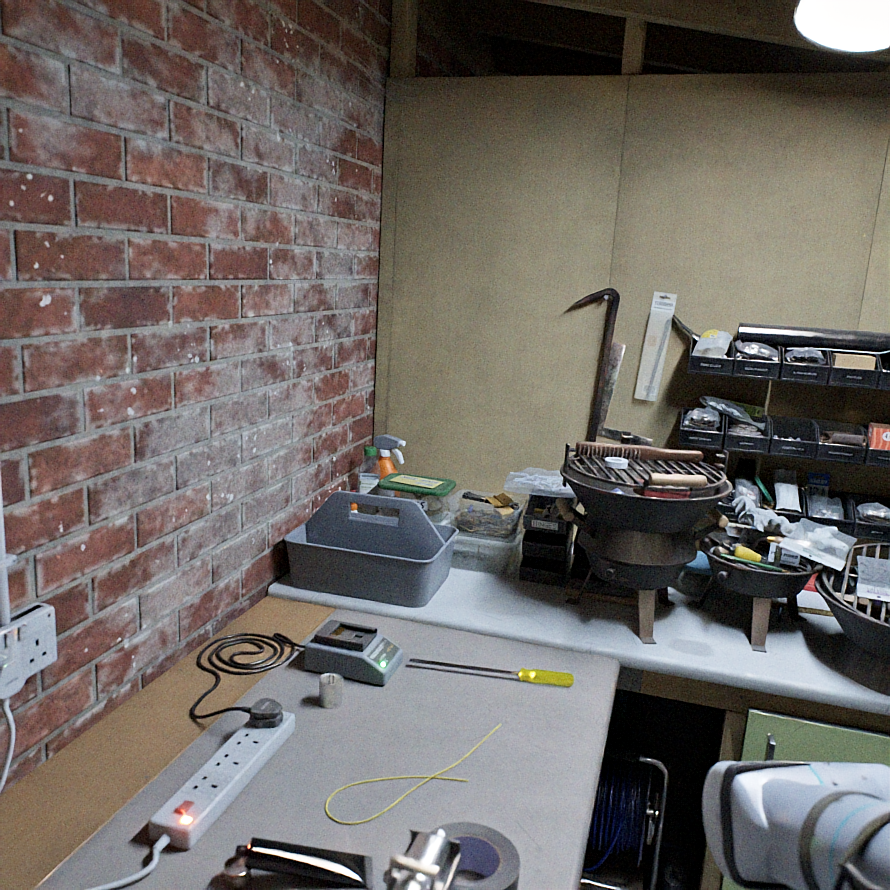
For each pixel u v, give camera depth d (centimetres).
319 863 99.3
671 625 175.5
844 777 86.0
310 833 108.6
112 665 133.9
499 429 225.4
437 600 181.8
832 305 194.9
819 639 172.6
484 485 229.9
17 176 104.1
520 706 142.9
